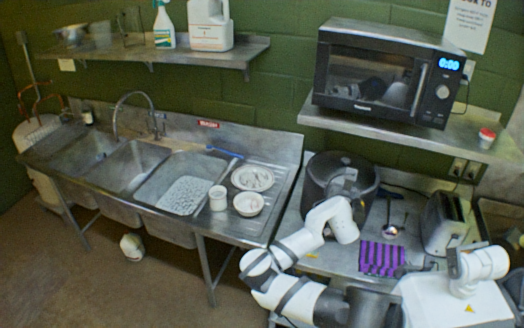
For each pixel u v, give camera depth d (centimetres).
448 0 95.2
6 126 234.2
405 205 137.5
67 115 225.1
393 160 145.4
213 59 115.2
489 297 46.3
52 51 152.4
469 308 45.1
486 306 44.7
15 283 182.0
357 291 49.3
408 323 47.3
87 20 163.1
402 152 141.1
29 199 264.4
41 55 150.8
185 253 221.7
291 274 180.6
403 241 118.6
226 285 199.0
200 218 133.6
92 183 162.5
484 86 107.1
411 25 107.2
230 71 151.1
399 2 104.0
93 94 198.6
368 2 108.9
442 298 48.1
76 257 210.9
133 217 156.8
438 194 115.8
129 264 210.0
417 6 101.9
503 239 117.3
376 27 97.7
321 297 53.8
